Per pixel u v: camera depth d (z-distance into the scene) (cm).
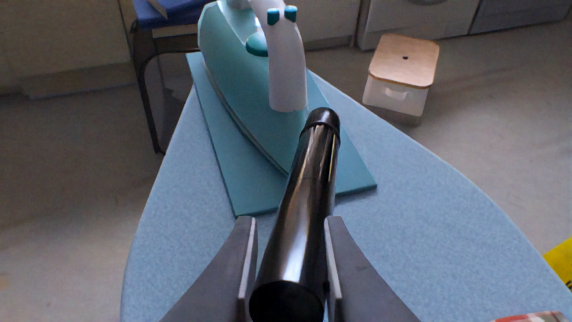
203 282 8.7
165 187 46.1
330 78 209.5
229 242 10.2
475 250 41.9
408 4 211.4
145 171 166.6
